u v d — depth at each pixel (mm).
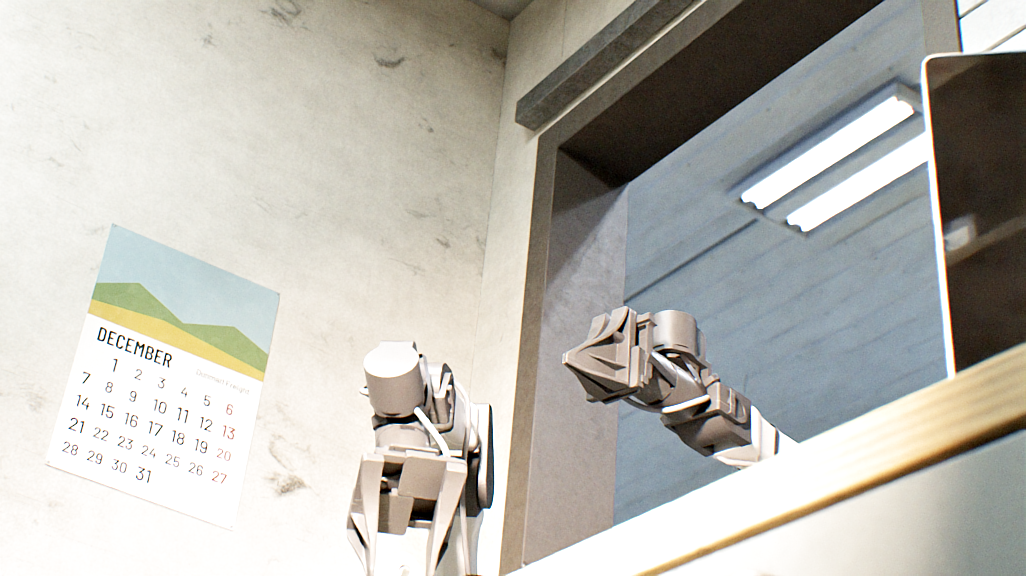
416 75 3028
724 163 8275
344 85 2918
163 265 2528
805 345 9656
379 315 2711
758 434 1789
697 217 8713
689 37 2530
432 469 1479
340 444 2547
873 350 9579
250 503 2412
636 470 11429
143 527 2303
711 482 11409
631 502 11872
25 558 2190
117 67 2667
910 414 869
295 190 2743
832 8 2412
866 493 890
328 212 2758
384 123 2926
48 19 2639
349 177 2820
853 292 9098
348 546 2467
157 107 2671
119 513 2294
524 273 2729
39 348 2350
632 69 2663
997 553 776
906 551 831
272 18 2903
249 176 2704
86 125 2579
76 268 2445
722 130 8050
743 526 959
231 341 2528
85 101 2600
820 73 7579
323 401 2569
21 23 2606
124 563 2262
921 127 7632
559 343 2592
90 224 2495
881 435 883
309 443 2517
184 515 2346
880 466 874
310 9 2963
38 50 2599
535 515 2402
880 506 862
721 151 8188
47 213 2464
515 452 2499
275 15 2910
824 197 8311
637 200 8665
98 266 2467
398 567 1441
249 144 2737
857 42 7337
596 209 2786
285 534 2419
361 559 1477
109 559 2253
